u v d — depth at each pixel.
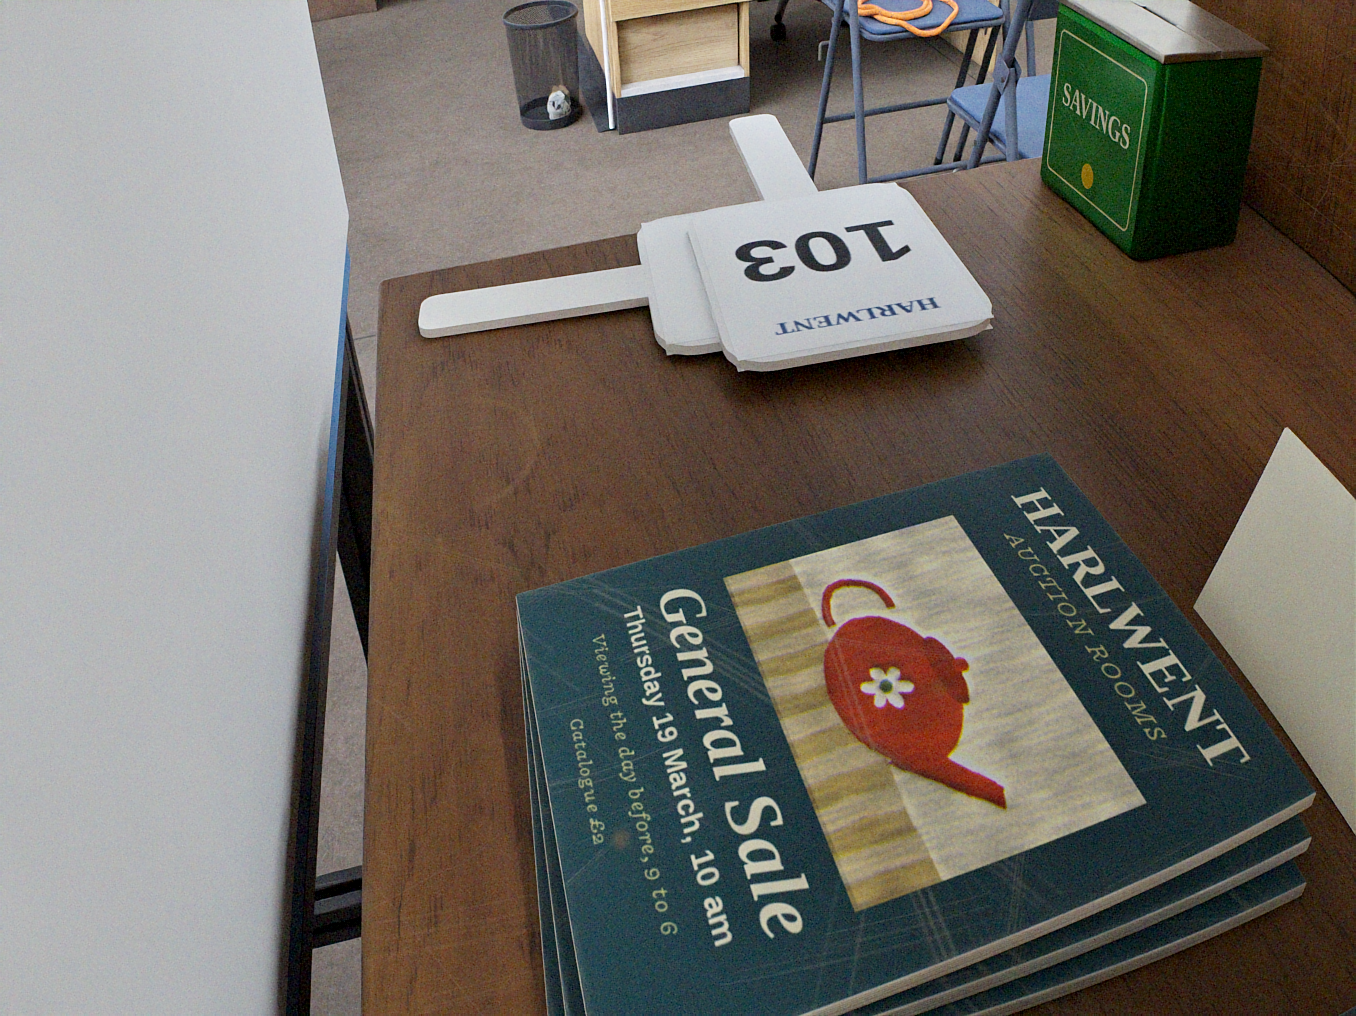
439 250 2.792
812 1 4.299
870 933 0.248
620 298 0.509
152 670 0.266
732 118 3.368
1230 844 0.258
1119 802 0.268
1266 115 0.524
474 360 0.487
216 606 0.331
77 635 0.222
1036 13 1.681
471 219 2.926
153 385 0.299
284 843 0.369
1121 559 0.336
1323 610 0.289
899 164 3.003
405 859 0.290
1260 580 0.313
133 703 0.249
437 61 4.041
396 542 0.392
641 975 0.244
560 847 0.271
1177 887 0.254
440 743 0.320
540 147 3.296
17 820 0.179
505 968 0.264
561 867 0.267
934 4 2.484
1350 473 0.382
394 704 0.333
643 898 0.259
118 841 0.226
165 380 0.310
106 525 0.249
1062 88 0.550
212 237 0.388
